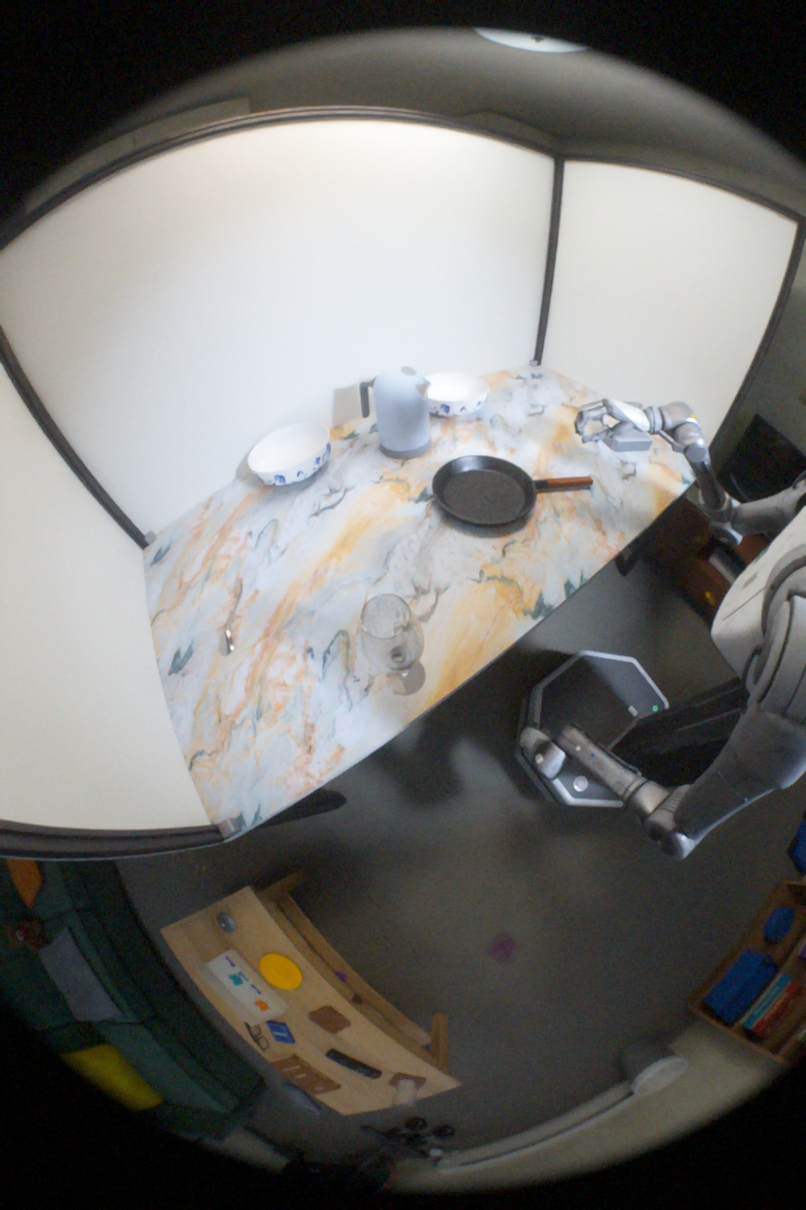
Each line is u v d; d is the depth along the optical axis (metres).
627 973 0.632
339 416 0.934
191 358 0.510
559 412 0.977
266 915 0.566
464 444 0.872
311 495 0.793
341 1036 0.362
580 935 0.775
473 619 0.611
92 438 0.452
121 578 0.572
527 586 0.641
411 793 1.105
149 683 0.511
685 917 0.716
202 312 0.437
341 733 0.519
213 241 0.302
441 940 0.816
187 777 0.459
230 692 0.553
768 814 0.853
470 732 1.208
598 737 0.931
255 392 0.700
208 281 0.382
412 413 0.728
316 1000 0.432
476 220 0.541
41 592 0.278
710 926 0.650
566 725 0.679
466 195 0.448
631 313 0.715
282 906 0.771
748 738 0.191
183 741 0.503
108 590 0.496
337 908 0.880
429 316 0.802
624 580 1.507
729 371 0.577
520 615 0.612
